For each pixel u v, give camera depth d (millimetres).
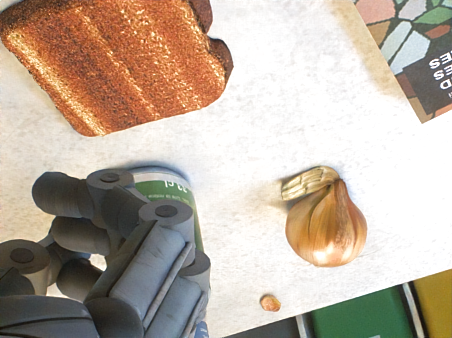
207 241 623
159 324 195
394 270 799
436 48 420
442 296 1934
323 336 1958
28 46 355
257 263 691
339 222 549
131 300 168
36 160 460
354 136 527
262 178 549
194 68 400
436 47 419
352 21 414
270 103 466
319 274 755
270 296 766
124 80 394
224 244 636
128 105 415
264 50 418
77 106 405
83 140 453
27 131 432
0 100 403
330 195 551
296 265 719
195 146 489
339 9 402
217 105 454
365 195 617
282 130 497
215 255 652
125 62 383
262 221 614
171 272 189
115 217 208
